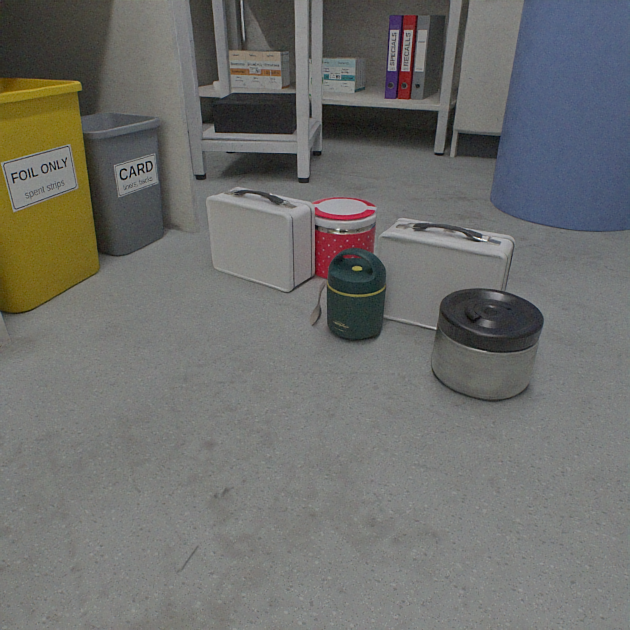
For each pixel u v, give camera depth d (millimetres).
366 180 1841
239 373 844
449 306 798
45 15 1258
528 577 537
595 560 554
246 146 1766
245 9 2760
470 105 2008
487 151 2126
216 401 782
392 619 499
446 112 2080
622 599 517
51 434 720
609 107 1252
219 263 1174
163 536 579
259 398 789
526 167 1425
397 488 638
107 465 671
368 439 712
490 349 733
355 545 569
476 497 626
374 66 2643
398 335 945
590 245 1317
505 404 777
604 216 1380
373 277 862
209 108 2917
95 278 1150
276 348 908
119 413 759
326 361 873
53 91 940
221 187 1764
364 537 578
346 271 890
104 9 1190
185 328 966
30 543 571
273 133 1812
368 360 876
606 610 507
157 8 1140
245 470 663
